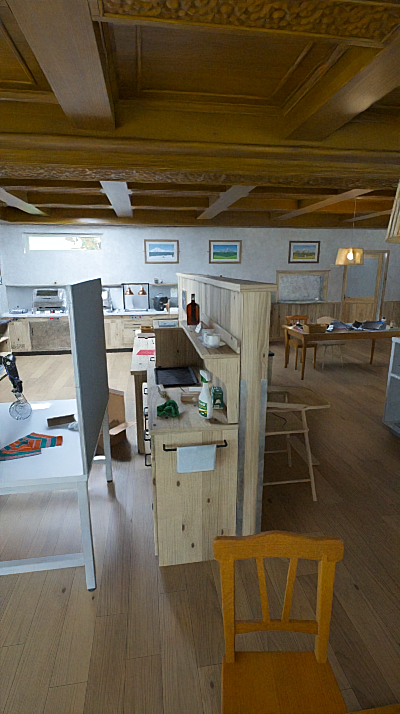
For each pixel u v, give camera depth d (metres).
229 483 2.084
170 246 7.734
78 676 1.577
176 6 1.350
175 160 2.846
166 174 3.061
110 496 2.812
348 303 8.797
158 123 2.634
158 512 2.059
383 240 8.430
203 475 2.045
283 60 2.072
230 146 2.694
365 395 4.996
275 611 1.872
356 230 8.275
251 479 2.099
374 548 2.288
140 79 2.253
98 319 2.406
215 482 2.068
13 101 2.470
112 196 5.021
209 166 2.919
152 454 1.980
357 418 4.242
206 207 5.996
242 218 7.548
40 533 2.423
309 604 1.910
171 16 1.416
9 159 2.702
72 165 2.785
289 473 3.119
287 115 2.701
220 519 2.134
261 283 1.880
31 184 4.388
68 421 2.423
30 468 1.860
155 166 2.863
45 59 1.700
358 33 1.523
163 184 4.610
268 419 2.831
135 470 3.169
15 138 2.481
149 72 2.197
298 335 5.743
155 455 1.970
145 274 7.806
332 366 6.445
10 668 1.609
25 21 1.436
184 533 2.120
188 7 1.352
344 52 1.917
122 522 2.525
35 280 7.502
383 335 5.705
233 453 2.040
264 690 1.126
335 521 2.531
